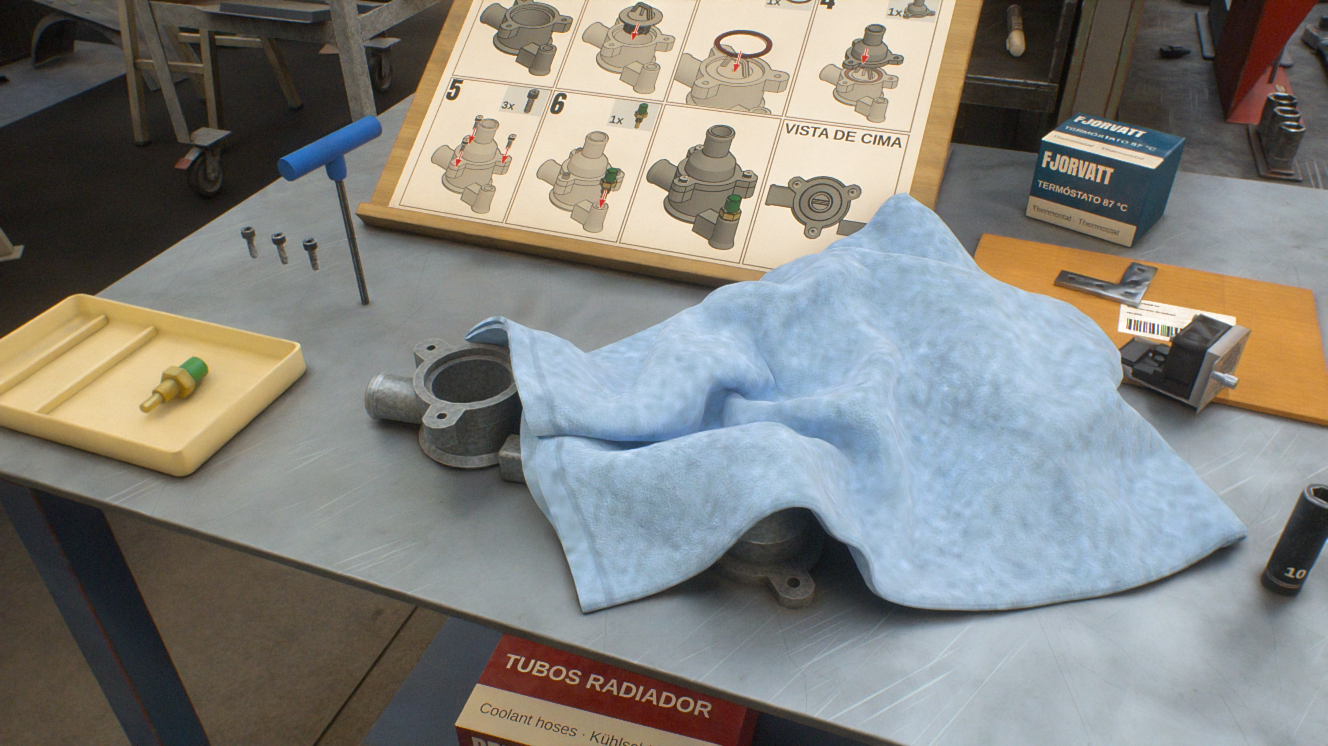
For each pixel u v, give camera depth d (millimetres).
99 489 587
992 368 564
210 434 602
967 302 594
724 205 779
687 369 582
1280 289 740
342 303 751
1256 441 607
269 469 599
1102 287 738
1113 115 960
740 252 761
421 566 534
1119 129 822
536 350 585
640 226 788
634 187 802
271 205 887
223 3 2414
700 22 847
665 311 736
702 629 497
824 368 604
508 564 534
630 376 650
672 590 518
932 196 744
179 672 1524
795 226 759
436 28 4119
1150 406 637
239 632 1584
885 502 537
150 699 810
